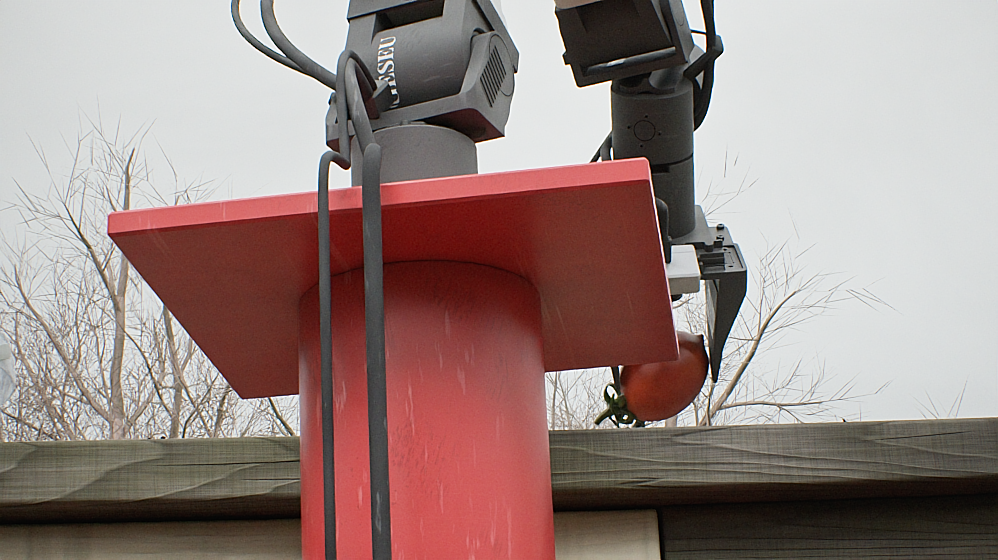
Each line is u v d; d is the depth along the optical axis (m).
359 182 1.004
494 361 0.940
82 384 23.511
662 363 1.458
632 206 0.900
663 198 1.436
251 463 1.163
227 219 0.898
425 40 1.034
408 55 1.034
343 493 0.921
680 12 1.411
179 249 0.921
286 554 1.175
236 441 1.167
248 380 1.092
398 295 0.940
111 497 1.150
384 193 0.892
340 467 0.926
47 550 1.166
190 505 1.159
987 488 1.210
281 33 1.093
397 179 0.990
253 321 1.010
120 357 24.620
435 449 0.915
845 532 1.205
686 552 1.194
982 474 1.191
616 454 1.180
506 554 0.910
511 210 0.898
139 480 1.155
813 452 1.188
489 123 1.018
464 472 0.914
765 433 1.190
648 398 1.459
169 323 23.145
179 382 21.924
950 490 1.210
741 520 1.203
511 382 0.943
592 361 1.090
